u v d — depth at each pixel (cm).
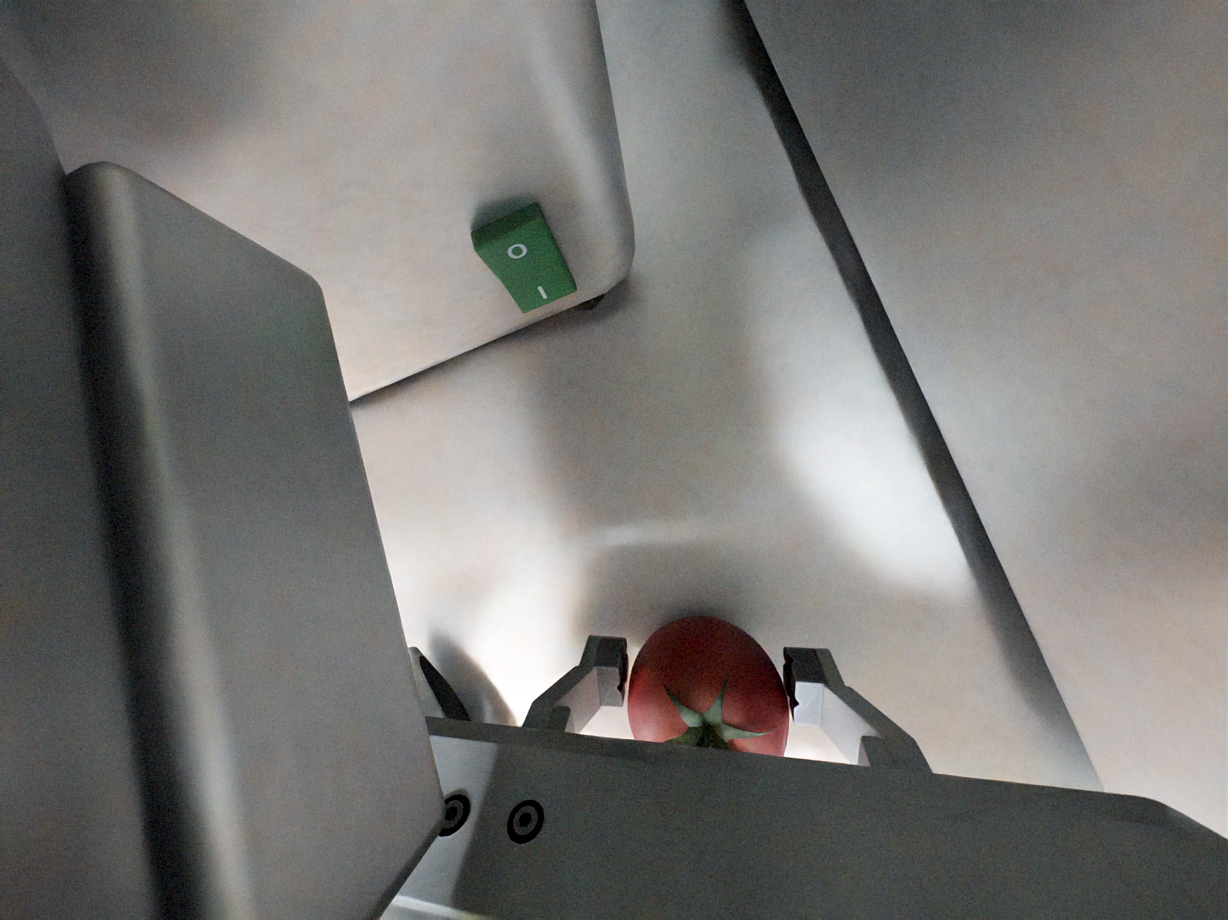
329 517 6.7
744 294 18.5
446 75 7.6
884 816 8.3
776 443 17.7
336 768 5.4
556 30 7.7
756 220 18.7
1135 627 10.3
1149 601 9.7
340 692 5.9
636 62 20.5
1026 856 7.5
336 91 7.3
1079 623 11.9
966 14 9.2
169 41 6.0
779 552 17.3
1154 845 7.5
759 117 19.1
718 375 18.4
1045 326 9.9
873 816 8.3
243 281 6.6
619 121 20.4
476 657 19.3
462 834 8.8
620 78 20.6
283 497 6.0
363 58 7.0
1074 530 11.0
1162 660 9.9
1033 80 8.4
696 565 17.8
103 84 6.3
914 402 16.9
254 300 6.7
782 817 8.5
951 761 15.5
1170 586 9.2
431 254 11.7
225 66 6.5
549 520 19.2
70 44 5.8
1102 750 12.6
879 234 14.4
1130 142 7.3
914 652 16.1
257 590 5.2
